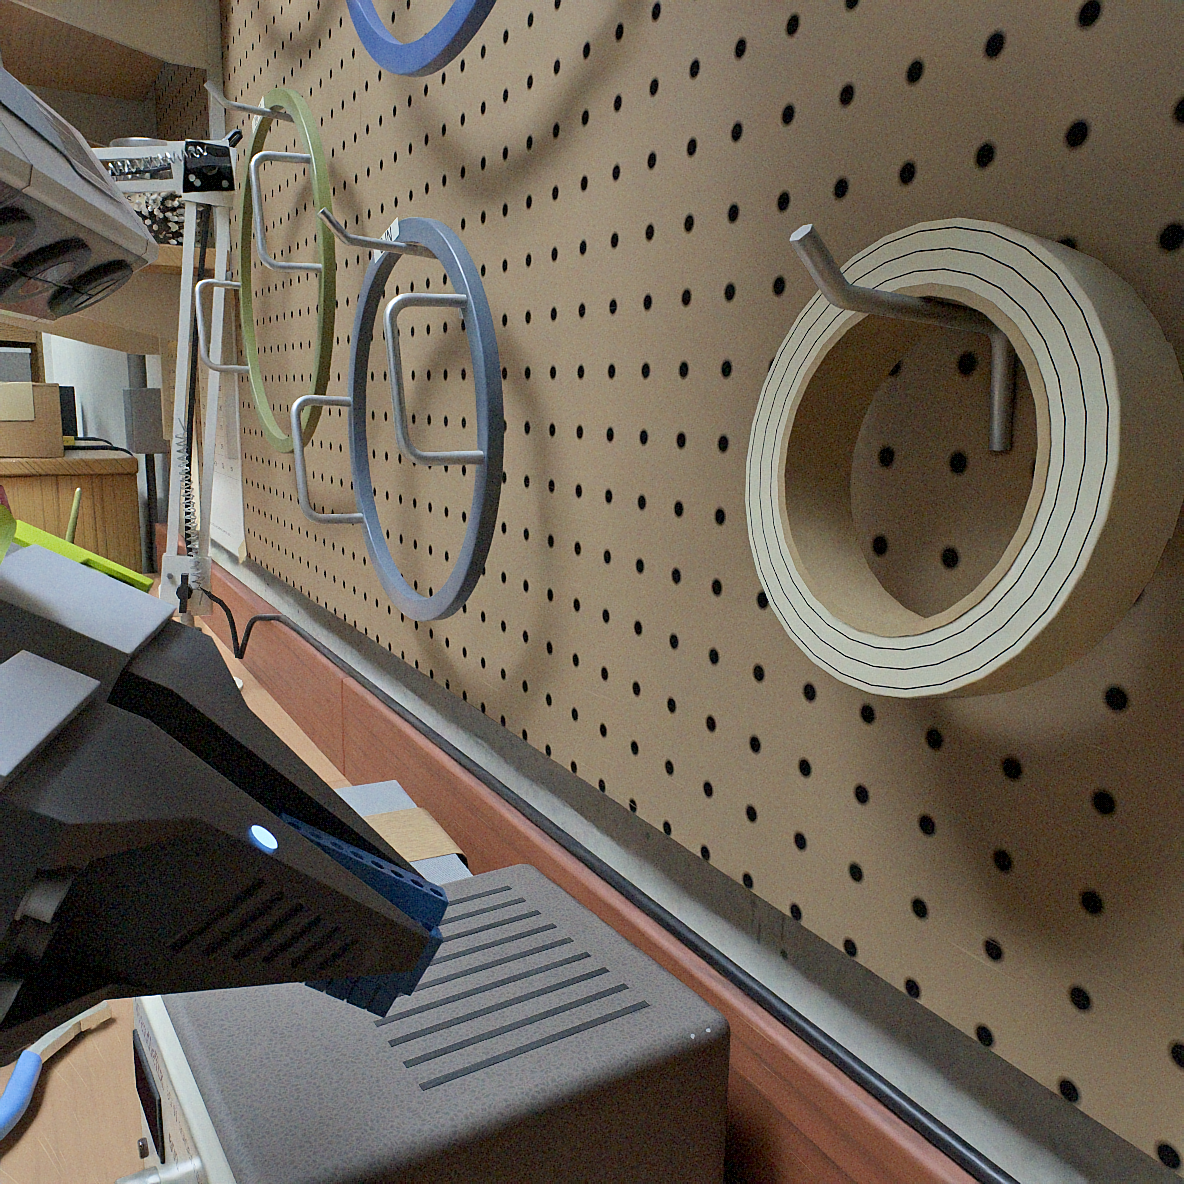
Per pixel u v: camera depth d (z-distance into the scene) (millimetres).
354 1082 276
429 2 546
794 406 269
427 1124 261
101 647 160
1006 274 214
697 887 433
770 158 323
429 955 166
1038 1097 292
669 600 392
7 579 165
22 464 1494
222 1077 277
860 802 311
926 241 233
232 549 1121
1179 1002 228
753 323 337
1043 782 254
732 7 334
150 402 1571
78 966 137
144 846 136
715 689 371
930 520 279
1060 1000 255
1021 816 261
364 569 721
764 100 324
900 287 239
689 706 386
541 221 457
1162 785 228
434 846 494
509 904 374
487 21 488
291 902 146
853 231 295
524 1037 297
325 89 714
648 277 387
